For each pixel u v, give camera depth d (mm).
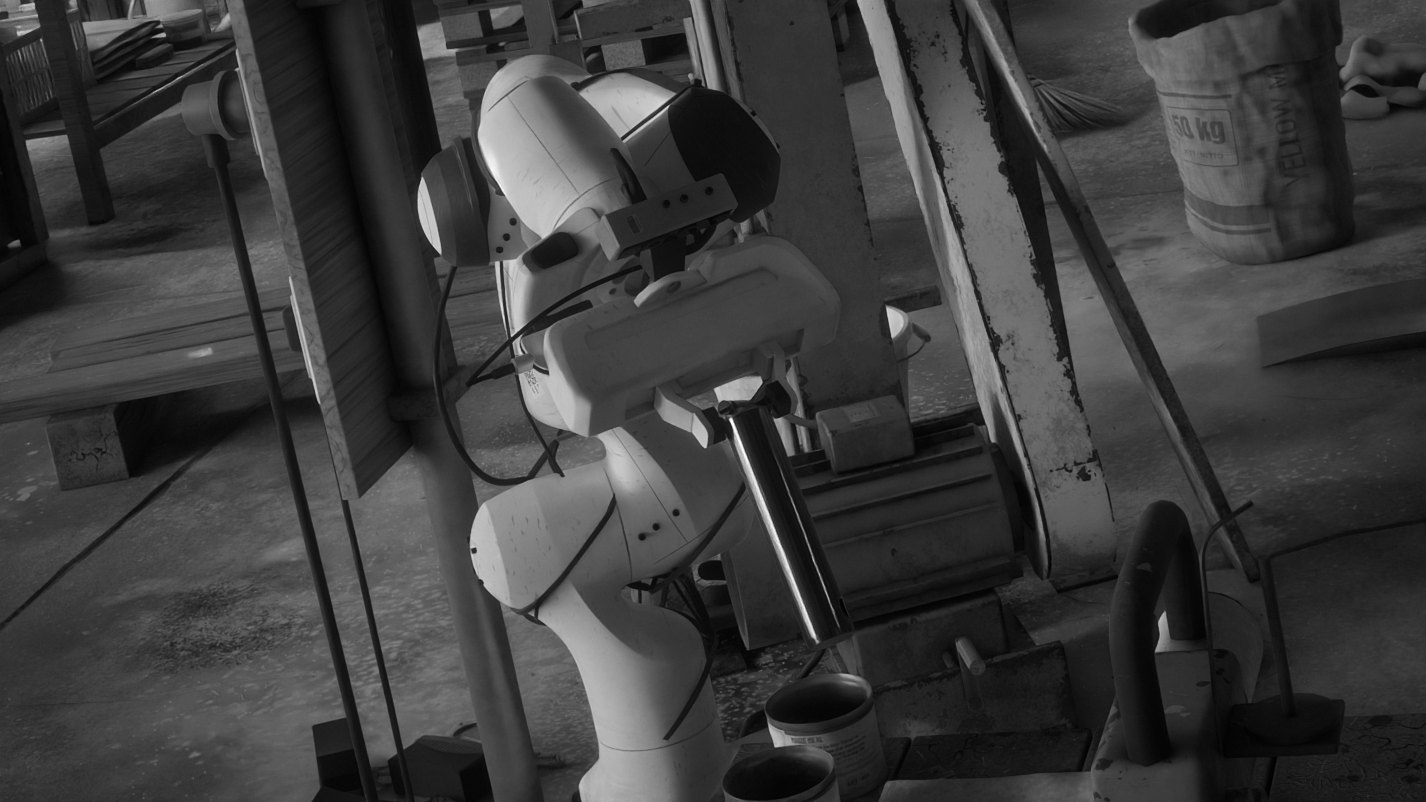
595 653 2509
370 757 4400
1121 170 6754
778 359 1854
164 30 9315
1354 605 4240
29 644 5152
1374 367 5174
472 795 4163
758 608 3965
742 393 4639
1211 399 5179
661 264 1865
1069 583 4498
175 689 4815
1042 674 3909
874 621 4020
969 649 3808
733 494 2513
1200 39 5790
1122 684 1732
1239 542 4364
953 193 4180
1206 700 1802
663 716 2517
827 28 4153
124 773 4523
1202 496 4406
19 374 6917
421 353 2674
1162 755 1739
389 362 2694
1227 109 5806
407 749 4258
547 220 1925
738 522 2518
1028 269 4126
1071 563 4017
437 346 2492
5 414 5995
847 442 4017
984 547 4004
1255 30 5760
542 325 1866
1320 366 5233
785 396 1833
